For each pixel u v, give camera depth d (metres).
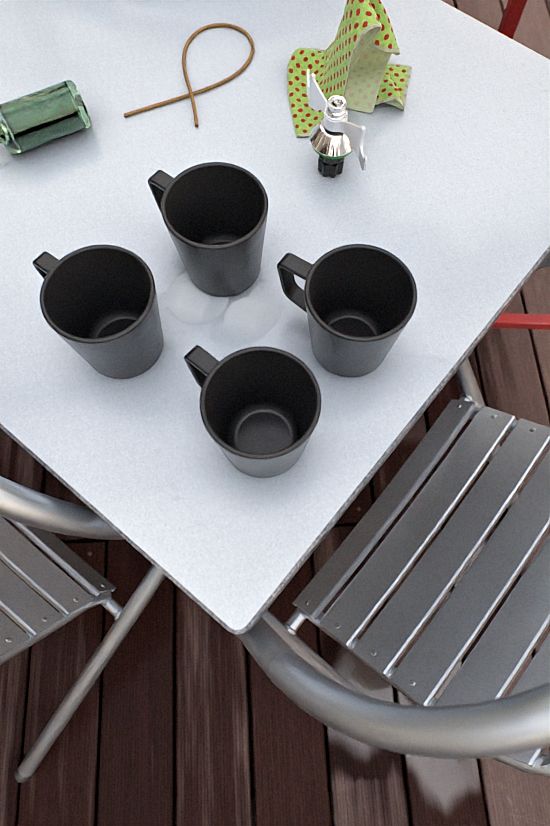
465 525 0.797
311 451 0.519
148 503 0.500
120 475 0.508
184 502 0.501
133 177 0.620
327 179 0.624
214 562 0.484
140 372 0.534
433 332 0.563
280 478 0.510
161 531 0.492
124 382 0.538
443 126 0.652
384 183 0.623
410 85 0.672
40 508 0.482
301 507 0.502
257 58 0.683
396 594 0.775
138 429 0.523
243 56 0.683
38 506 0.481
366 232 0.601
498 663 0.662
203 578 0.480
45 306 0.463
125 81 0.666
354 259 0.499
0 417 0.524
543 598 0.688
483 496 0.813
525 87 0.675
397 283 0.497
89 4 0.708
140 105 0.654
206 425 0.430
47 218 0.600
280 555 0.487
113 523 0.494
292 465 0.503
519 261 0.592
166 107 0.654
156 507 0.499
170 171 0.623
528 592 0.701
